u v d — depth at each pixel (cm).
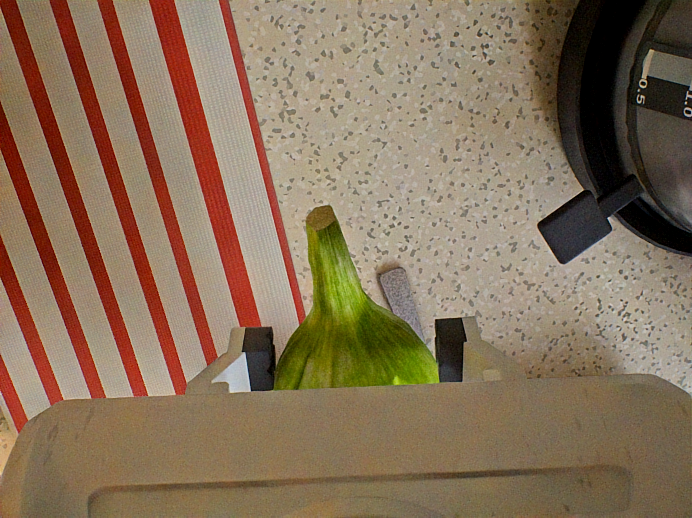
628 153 37.4
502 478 22.1
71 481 22.6
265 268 40.5
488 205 41.6
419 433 23.4
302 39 37.3
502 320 44.0
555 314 44.4
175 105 37.1
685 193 34.6
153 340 40.8
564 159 41.4
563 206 38.0
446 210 41.3
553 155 41.2
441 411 24.1
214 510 21.7
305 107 38.4
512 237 42.4
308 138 38.9
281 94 38.0
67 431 24.2
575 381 24.9
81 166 37.3
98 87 36.3
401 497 21.8
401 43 38.1
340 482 22.3
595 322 45.0
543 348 45.0
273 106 38.1
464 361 28.6
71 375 40.6
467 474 22.1
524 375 26.4
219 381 27.5
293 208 39.9
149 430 24.1
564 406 23.9
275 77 37.7
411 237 41.5
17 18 34.8
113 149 37.3
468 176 40.9
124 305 39.9
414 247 41.7
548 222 37.9
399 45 38.1
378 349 29.0
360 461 22.6
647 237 41.1
